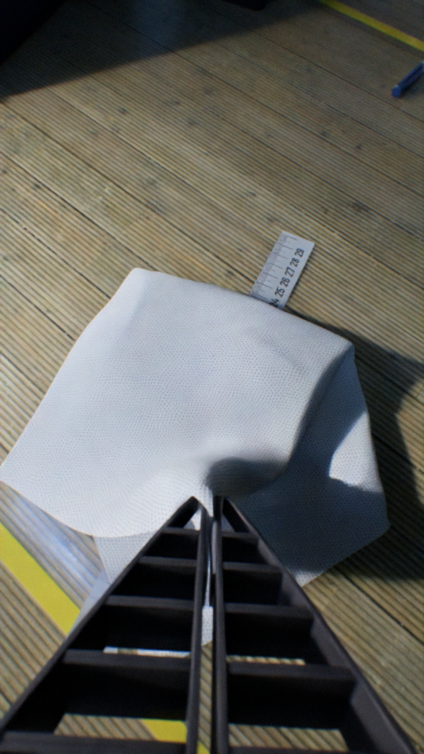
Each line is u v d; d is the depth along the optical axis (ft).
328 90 0.925
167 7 1.033
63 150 0.841
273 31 1.004
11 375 0.653
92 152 0.840
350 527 0.561
